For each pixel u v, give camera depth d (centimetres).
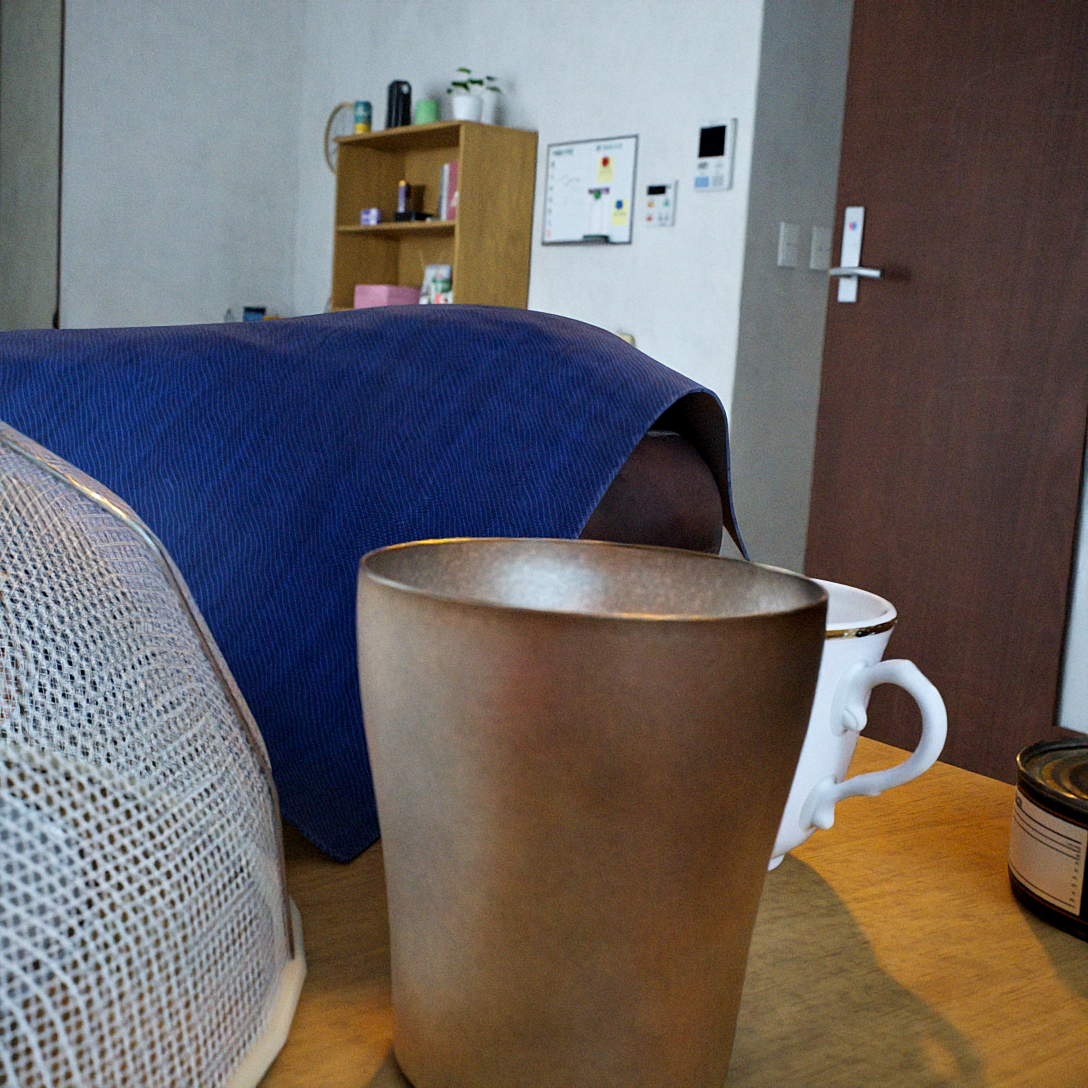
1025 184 243.4
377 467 41.5
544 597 29.2
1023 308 244.5
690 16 403.2
